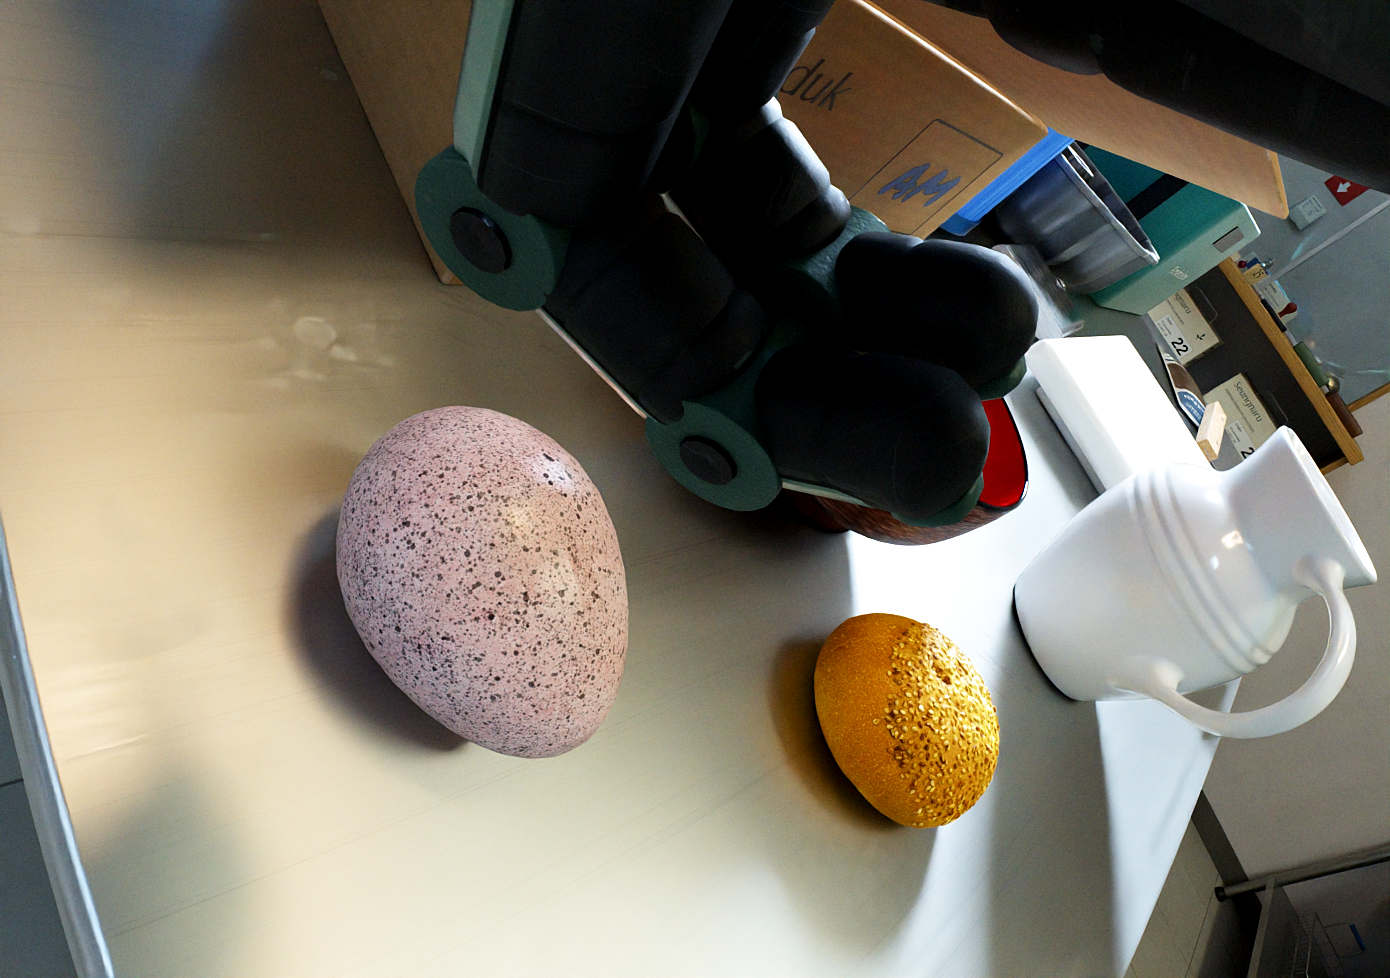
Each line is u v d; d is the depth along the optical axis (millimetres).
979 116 312
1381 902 2028
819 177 65
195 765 143
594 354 62
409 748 172
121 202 191
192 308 190
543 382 258
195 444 175
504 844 174
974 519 265
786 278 66
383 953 147
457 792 174
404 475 150
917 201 362
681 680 231
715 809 215
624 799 199
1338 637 260
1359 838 2063
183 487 168
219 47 240
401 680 154
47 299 167
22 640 134
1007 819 295
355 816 157
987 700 263
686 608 247
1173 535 313
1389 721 1996
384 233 246
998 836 287
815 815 236
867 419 56
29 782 127
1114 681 340
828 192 66
